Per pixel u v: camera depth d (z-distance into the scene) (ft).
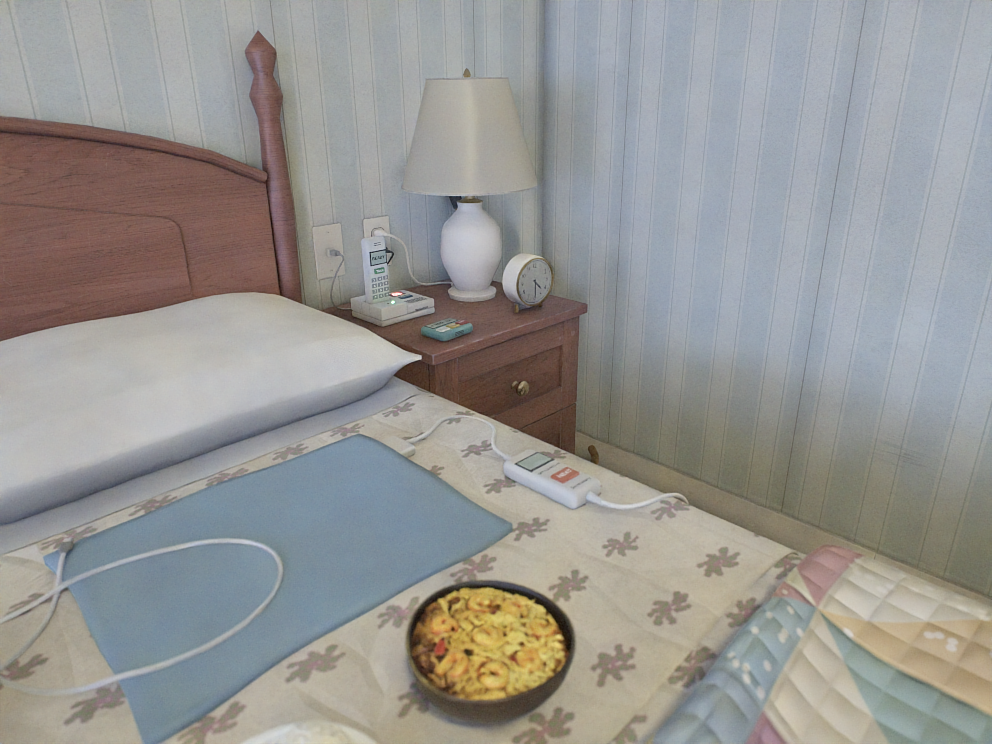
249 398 3.055
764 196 5.018
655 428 6.290
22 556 2.391
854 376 4.909
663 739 1.441
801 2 4.506
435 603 1.895
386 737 1.703
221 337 3.266
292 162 4.701
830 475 5.233
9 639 2.025
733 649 1.662
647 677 1.864
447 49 5.336
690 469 6.136
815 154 4.696
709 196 5.318
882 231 4.531
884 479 4.955
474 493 2.725
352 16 4.729
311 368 3.261
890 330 4.659
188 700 1.774
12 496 2.476
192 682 1.828
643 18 5.308
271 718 1.759
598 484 2.662
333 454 2.960
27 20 3.522
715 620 2.059
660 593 2.171
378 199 5.253
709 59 5.033
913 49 4.147
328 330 3.442
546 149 6.314
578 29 5.739
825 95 4.554
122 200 3.871
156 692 1.799
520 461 2.798
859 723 1.648
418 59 5.179
